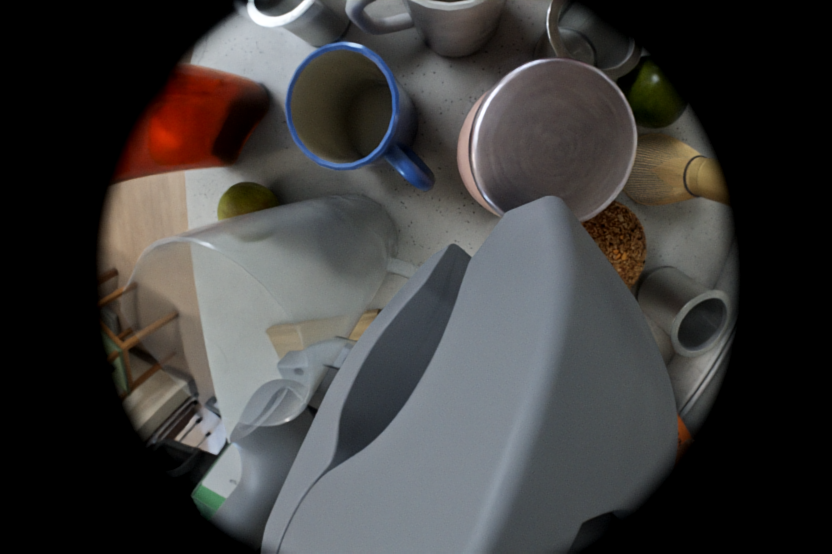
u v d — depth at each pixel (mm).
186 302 1507
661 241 234
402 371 85
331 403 77
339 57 154
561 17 161
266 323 341
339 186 261
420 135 234
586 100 108
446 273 99
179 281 1455
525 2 182
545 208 69
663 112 144
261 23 156
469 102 218
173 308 1548
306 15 161
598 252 75
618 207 191
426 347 91
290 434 216
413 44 207
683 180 160
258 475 198
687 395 237
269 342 353
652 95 140
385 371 82
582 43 186
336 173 257
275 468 203
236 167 269
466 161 159
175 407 1628
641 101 148
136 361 1714
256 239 251
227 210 229
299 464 69
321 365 307
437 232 264
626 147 112
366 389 77
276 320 336
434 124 229
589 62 191
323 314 321
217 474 305
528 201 128
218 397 423
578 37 185
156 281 1491
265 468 201
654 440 53
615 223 187
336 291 307
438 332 93
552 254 51
